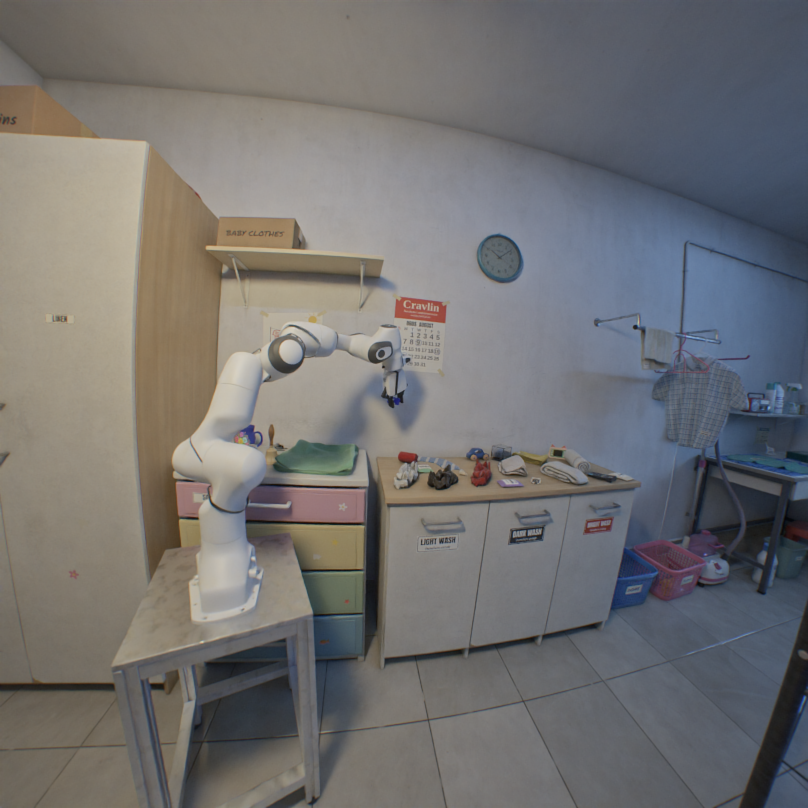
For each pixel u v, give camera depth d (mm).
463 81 1139
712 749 768
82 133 879
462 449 1572
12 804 561
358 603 1063
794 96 975
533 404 1623
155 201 785
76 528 768
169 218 861
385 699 957
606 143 1388
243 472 600
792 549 1645
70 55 971
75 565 775
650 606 1422
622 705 925
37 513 743
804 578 1575
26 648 763
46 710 762
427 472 1278
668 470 1872
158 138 1172
